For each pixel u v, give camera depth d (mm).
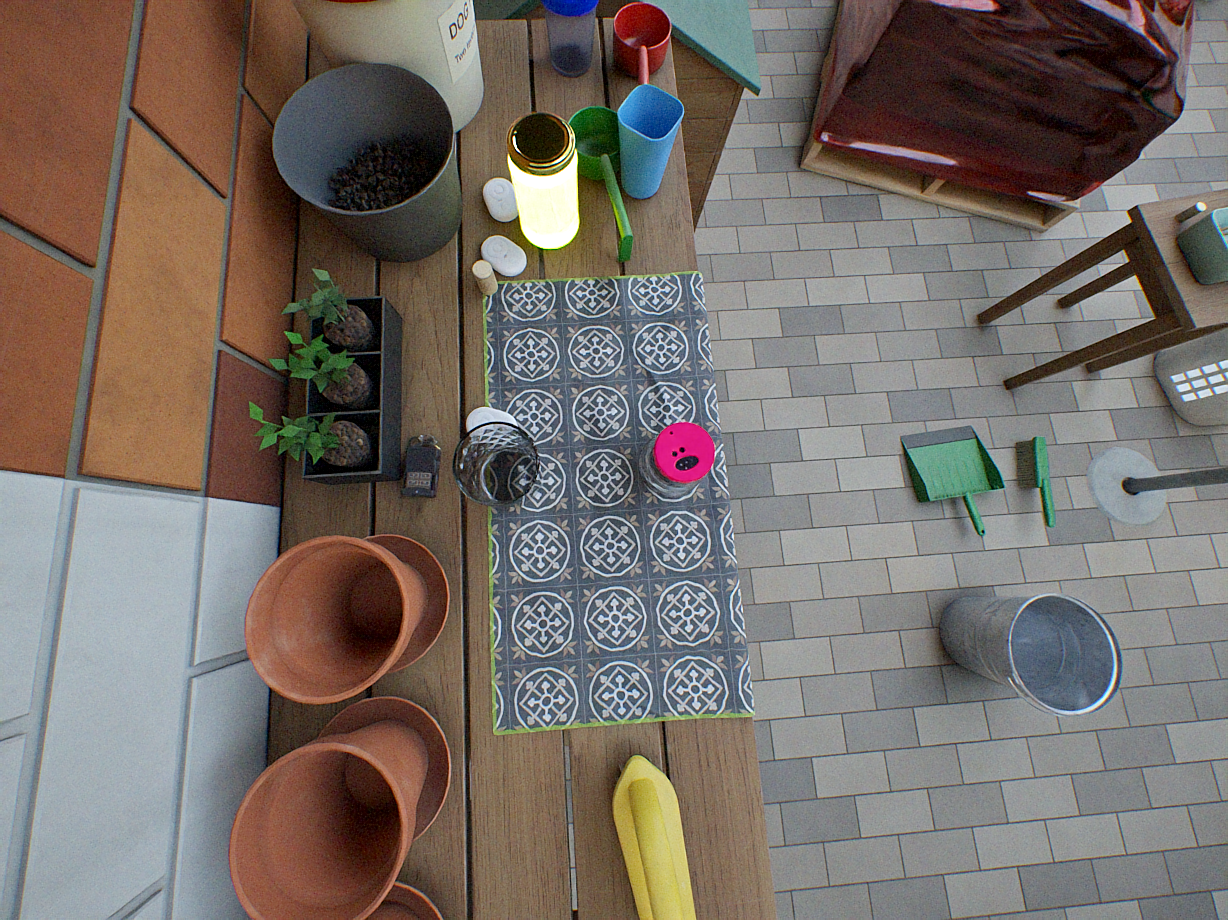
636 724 467
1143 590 1362
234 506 435
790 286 1514
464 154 587
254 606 365
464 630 486
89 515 307
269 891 341
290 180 457
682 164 594
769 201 1572
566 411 526
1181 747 1283
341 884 358
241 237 467
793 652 1298
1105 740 1280
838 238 1554
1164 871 1223
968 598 1309
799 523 1367
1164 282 1027
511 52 619
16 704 262
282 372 520
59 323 296
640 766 427
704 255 1525
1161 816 1248
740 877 445
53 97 301
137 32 371
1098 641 1111
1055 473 1422
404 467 496
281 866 354
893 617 1324
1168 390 1471
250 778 433
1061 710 1058
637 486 512
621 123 485
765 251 1535
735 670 475
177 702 363
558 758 459
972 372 1477
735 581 494
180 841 359
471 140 591
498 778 454
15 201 277
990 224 1583
